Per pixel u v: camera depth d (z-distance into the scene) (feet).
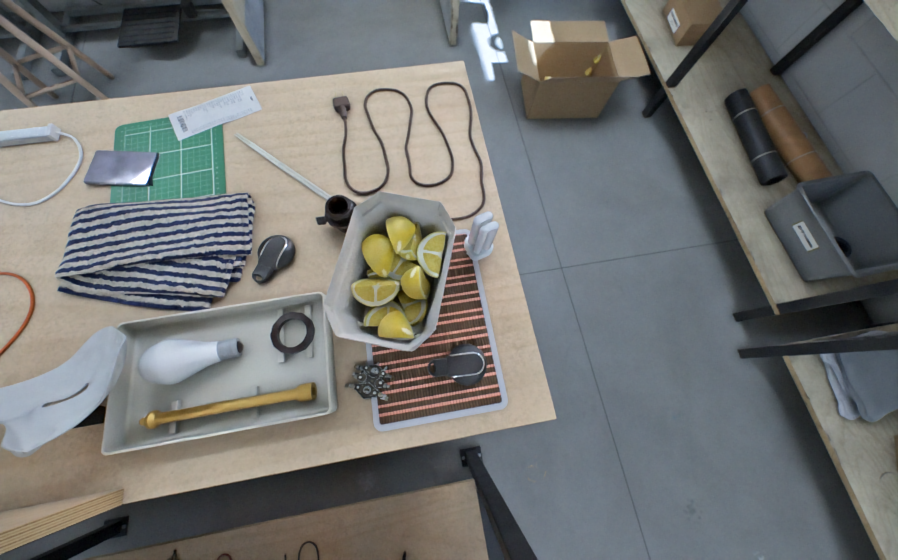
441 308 1.456
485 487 2.567
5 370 1.346
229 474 1.250
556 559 3.527
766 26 5.099
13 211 1.566
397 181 1.667
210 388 1.334
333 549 2.698
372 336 1.274
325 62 5.634
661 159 5.172
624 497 3.721
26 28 5.540
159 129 1.722
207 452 1.271
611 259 4.623
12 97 5.251
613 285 4.504
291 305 1.445
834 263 3.590
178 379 1.240
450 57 5.737
